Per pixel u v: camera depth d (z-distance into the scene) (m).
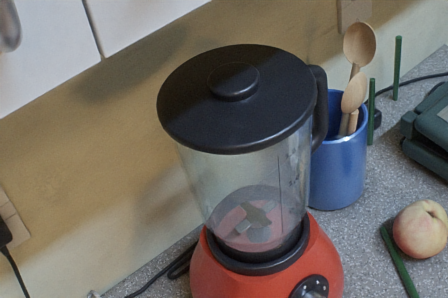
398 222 0.802
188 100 0.559
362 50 0.814
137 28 0.302
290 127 0.515
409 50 1.118
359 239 0.863
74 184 0.742
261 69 0.576
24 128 0.654
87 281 0.846
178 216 0.908
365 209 0.902
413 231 0.780
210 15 0.752
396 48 0.989
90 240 0.809
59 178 0.722
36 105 0.650
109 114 0.725
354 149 0.828
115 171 0.777
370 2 0.943
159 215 0.878
